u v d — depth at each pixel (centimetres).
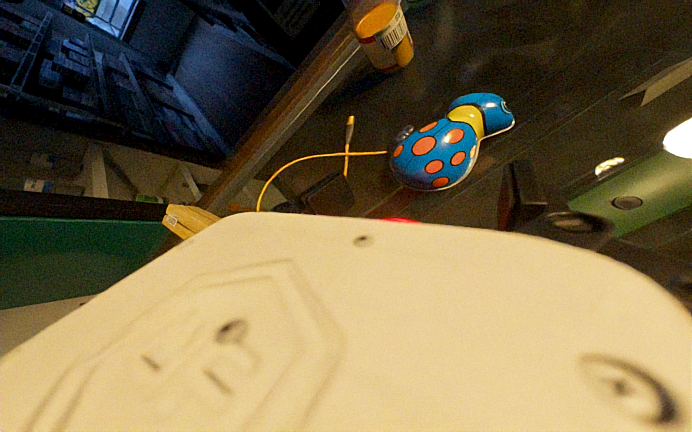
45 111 67.7
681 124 34.5
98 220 54.0
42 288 63.2
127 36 320.8
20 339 60.6
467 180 65.0
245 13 116.6
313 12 131.1
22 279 57.1
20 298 62.3
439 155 13.7
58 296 69.4
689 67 24.9
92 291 75.8
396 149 15.9
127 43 304.3
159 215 61.9
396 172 16.3
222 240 5.6
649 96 26.8
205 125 226.8
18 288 59.0
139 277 5.1
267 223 5.8
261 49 191.4
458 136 13.4
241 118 213.5
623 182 21.4
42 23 191.1
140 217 59.1
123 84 202.6
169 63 344.3
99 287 75.9
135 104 180.9
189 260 5.1
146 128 157.3
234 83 232.6
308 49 147.2
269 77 198.8
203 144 188.0
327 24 140.2
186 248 5.9
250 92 212.2
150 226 63.7
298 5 124.8
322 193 10.7
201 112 241.8
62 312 69.9
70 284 67.6
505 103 13.4
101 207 51.3
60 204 46.2
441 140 13.5
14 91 59.8
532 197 5.6
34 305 67.6
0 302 60.0
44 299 67.5
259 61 212.5
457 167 14.2
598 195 22.2
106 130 78.3
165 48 352.0
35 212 44.8
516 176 6.7
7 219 43.4
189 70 309.7
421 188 16.6
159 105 216.3
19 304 64.1
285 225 5.4
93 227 54.5
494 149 62.9
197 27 320.3
